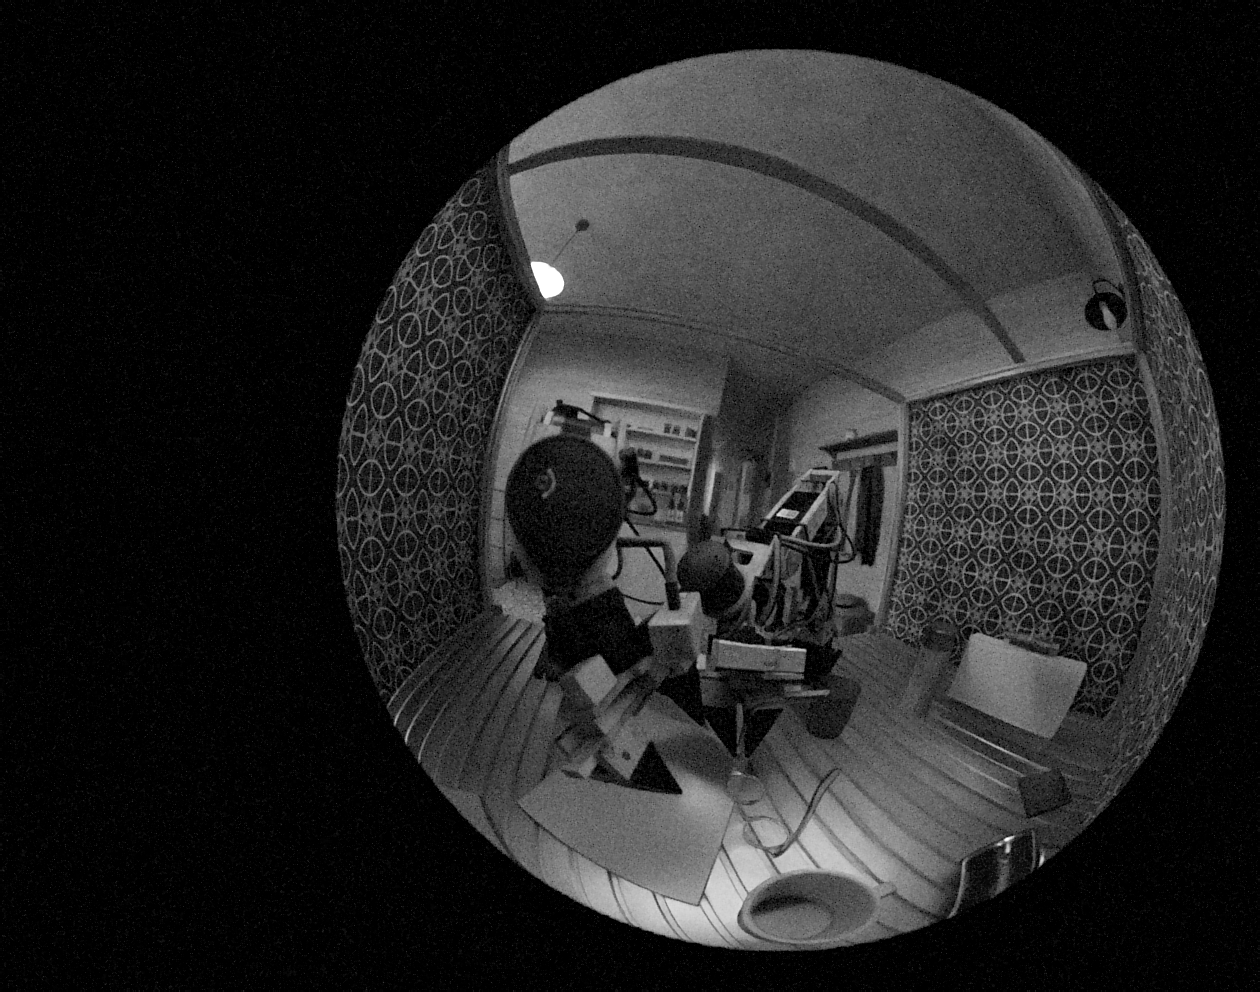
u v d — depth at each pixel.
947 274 0.324
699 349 2.864
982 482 0.626
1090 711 0.166
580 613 0.135
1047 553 0.420
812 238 1.212
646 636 0.159
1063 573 0.369
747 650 0.238
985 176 0.331
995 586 0.541
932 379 1.829
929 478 0.807
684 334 2.539
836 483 0.516
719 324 0.627
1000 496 0.569
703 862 0.083
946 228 0.824
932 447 0.805
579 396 2.314
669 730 0.298
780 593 2.545
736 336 0.651
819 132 0.401
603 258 1.237
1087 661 0.238
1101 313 0.300
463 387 0.241
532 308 0.386
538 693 0.255
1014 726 0.241
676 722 0.322
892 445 2.205
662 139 0.100
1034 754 0.168
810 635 0.628
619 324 2.227
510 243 0.160
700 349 2.869
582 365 2.290
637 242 1.166
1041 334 0.929
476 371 0.268
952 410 0.733
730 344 2.743
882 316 1.907
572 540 0.093
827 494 0.506
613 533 0.108
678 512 2.536
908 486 0.887
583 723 0.092
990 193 0.423
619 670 0.138
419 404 0.124
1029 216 0.401
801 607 0.606
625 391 2.543
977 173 0.341
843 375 0.806
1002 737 0.250
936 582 0.723
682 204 0.901
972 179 0.397
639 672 0.139
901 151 0.410
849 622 1.897
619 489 0.117
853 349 2.538
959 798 0.155
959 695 0.353
